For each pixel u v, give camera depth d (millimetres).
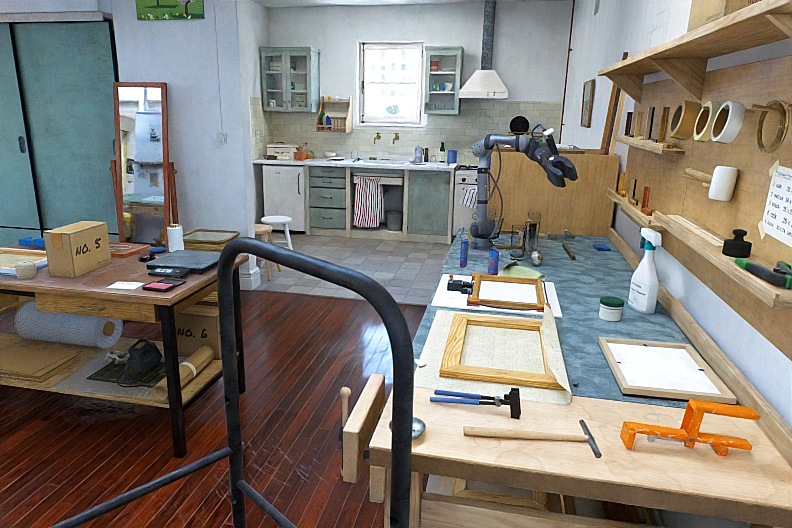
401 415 747
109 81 4390
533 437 1090
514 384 1308
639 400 1251
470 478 1039
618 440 1097
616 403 1237
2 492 2173
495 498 1840
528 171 2920
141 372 2525
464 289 1929
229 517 2061
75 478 2261
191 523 2028
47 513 2066
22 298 3163
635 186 2350
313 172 6415
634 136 2371
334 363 3316
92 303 2270
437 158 6614
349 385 3056
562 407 1216
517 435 1091
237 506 1187
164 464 2359
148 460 2383
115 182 4328
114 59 4334
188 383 2547
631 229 2563
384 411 1188
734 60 1523
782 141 1161
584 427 1118
